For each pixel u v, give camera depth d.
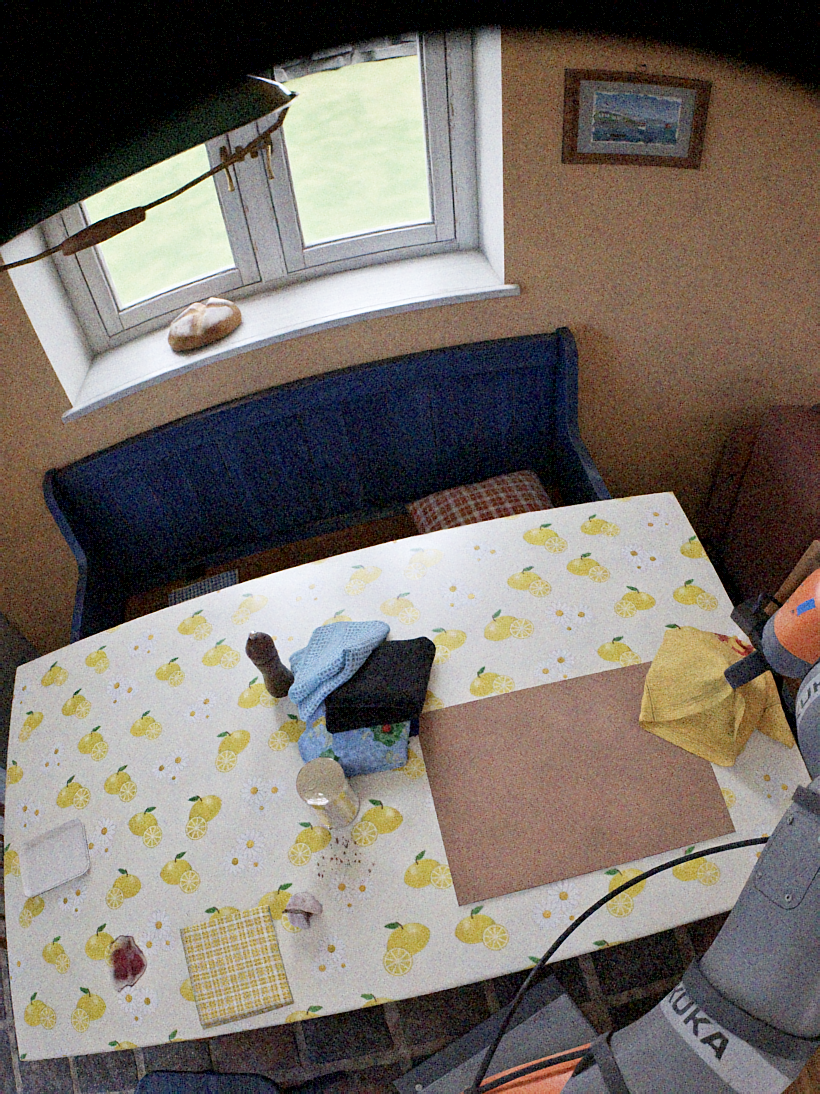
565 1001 0.982
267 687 1.161
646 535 1.320
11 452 1.136
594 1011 1.727
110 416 1.195
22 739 1.165
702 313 1.371
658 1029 0.533
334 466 1.577
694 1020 0.516
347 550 1.694
